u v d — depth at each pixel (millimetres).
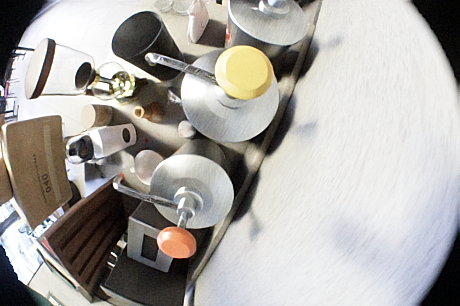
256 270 186
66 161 1228
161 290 344
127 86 315
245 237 270
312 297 82
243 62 92
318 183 153
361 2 76
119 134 299
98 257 270
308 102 227
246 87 98
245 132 222
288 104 305
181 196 219
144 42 239
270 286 141
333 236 103
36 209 173
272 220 213
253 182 346
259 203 277
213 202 245
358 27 105
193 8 198
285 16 162
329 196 130
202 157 230
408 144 54
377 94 90
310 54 256
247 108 206
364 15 83
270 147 326
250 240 247
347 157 122
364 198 88
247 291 174
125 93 298
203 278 390
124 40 180
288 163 233
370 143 96
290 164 226
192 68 152
